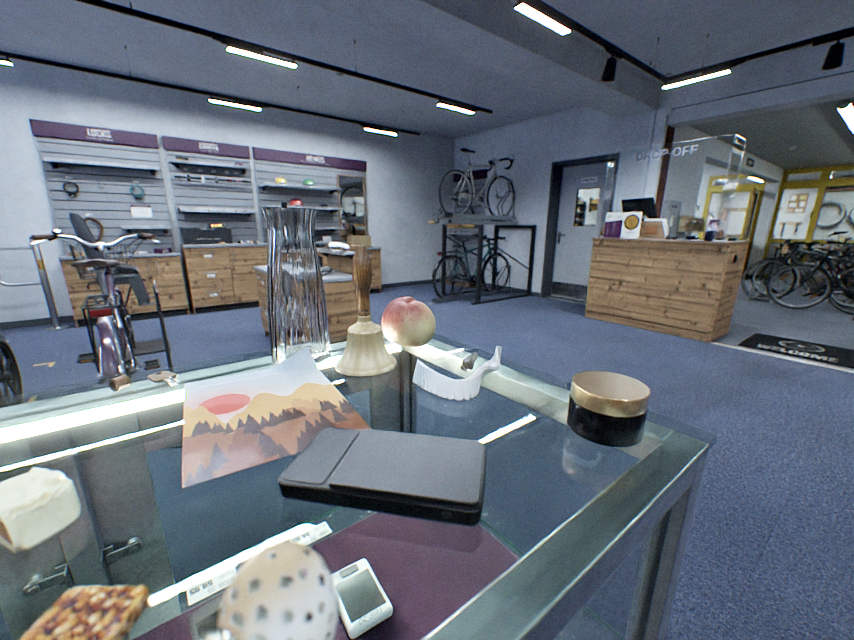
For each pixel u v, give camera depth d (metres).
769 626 1.124
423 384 0.429
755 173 7.252
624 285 4.489
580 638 1.087
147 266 4.503
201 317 4.766
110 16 3.138
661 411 2.435
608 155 5.140
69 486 0.235
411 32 2.815
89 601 0.178
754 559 1.352
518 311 5.269
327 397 0.407
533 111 5.615
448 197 7.465
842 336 4.185
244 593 0.132
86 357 2.217
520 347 3.700
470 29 2.764
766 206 8.669
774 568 1.316
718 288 3.759
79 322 4.275
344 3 2.455
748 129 5.088
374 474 0.254
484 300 5.874
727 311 4.065
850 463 1.912
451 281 5.837
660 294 4.192
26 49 3.752
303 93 4.936
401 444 0.289
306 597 0.136
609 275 4.613
